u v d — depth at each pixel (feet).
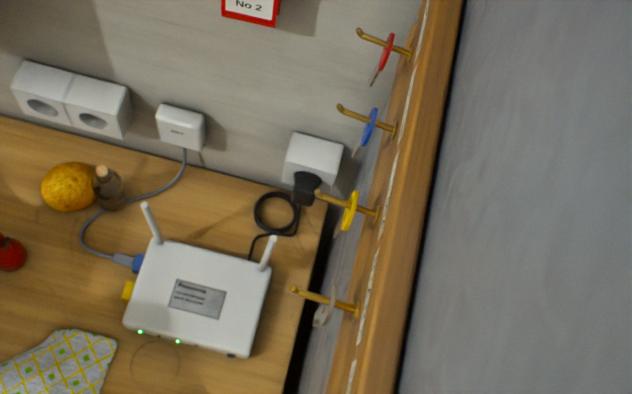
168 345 2.994
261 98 2.653
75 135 3.318
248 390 2.965
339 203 1.249
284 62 2.398
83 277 3.059
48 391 2.829
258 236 3.214
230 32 2.311
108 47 2.570
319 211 3.332
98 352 2.913
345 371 1.148
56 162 3.251
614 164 0.482
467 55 1.138
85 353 2.907
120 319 3.009
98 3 2.332
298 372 3.357
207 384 2.952
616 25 0.544
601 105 0.532
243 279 3.024
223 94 2.691
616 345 0.415
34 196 3.173
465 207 0.879
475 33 1.119
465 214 0.869
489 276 0.702
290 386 3.724
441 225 0.993
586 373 0.443
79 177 3.118
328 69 2.376
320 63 2.355
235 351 2.904
